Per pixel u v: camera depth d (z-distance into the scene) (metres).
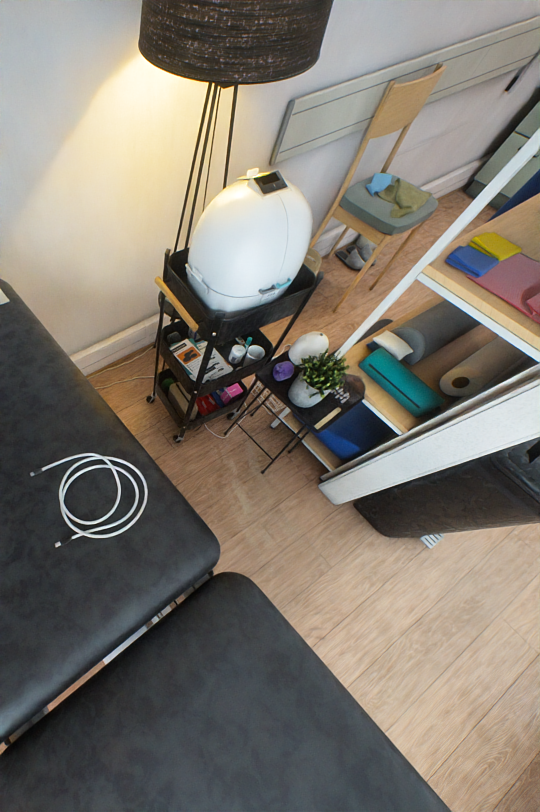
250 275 0.708
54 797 0.439
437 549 1.296
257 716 0.466
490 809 0.981
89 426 0.686
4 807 0.441
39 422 0.689
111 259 1.191
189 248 0.795
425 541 1.256
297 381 0.947
